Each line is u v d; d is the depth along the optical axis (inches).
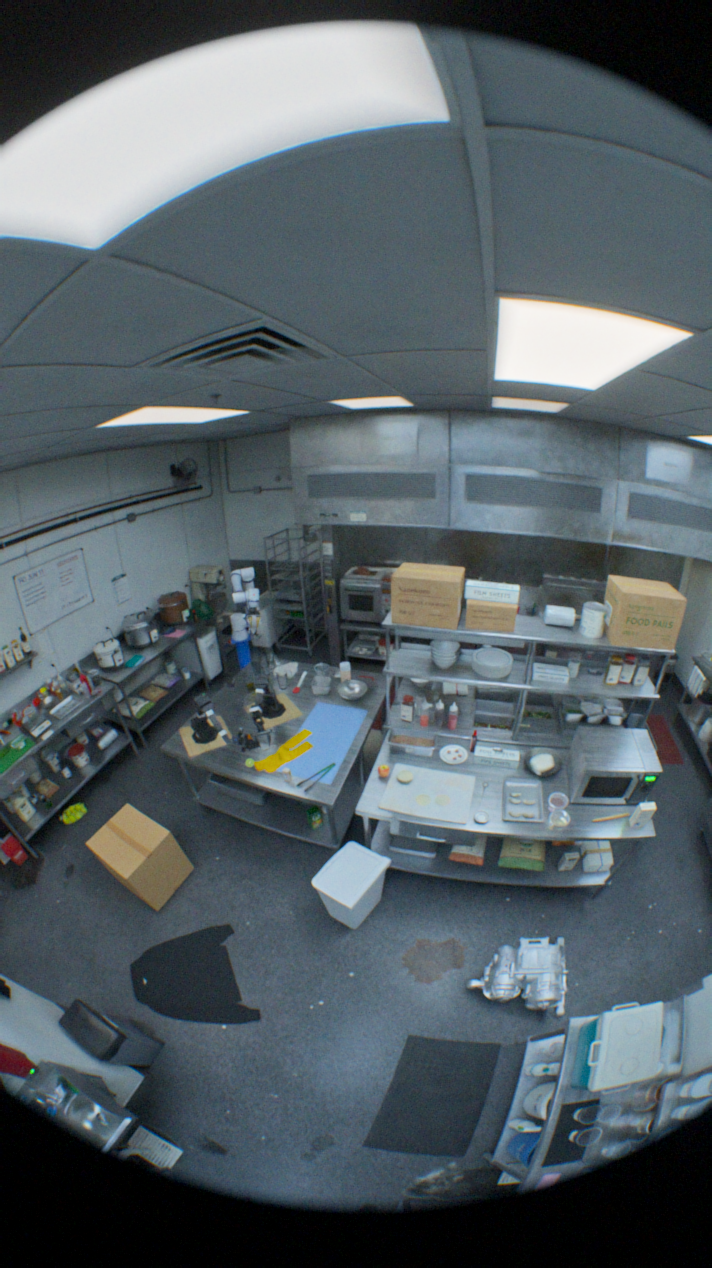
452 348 48.35
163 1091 22.13
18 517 96.71
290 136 6.30
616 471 114.15
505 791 80.55
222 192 10.19
